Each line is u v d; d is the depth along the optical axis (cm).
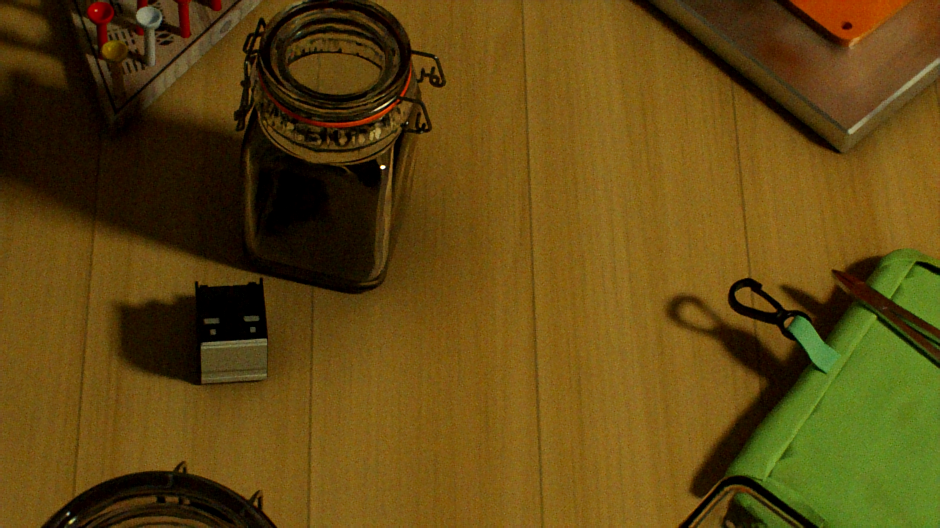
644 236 115.6
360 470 108.0
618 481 108.5
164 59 118.0
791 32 120.7
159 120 117.4
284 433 108.8
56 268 112.6
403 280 113.5
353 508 107.0
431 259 114.2
